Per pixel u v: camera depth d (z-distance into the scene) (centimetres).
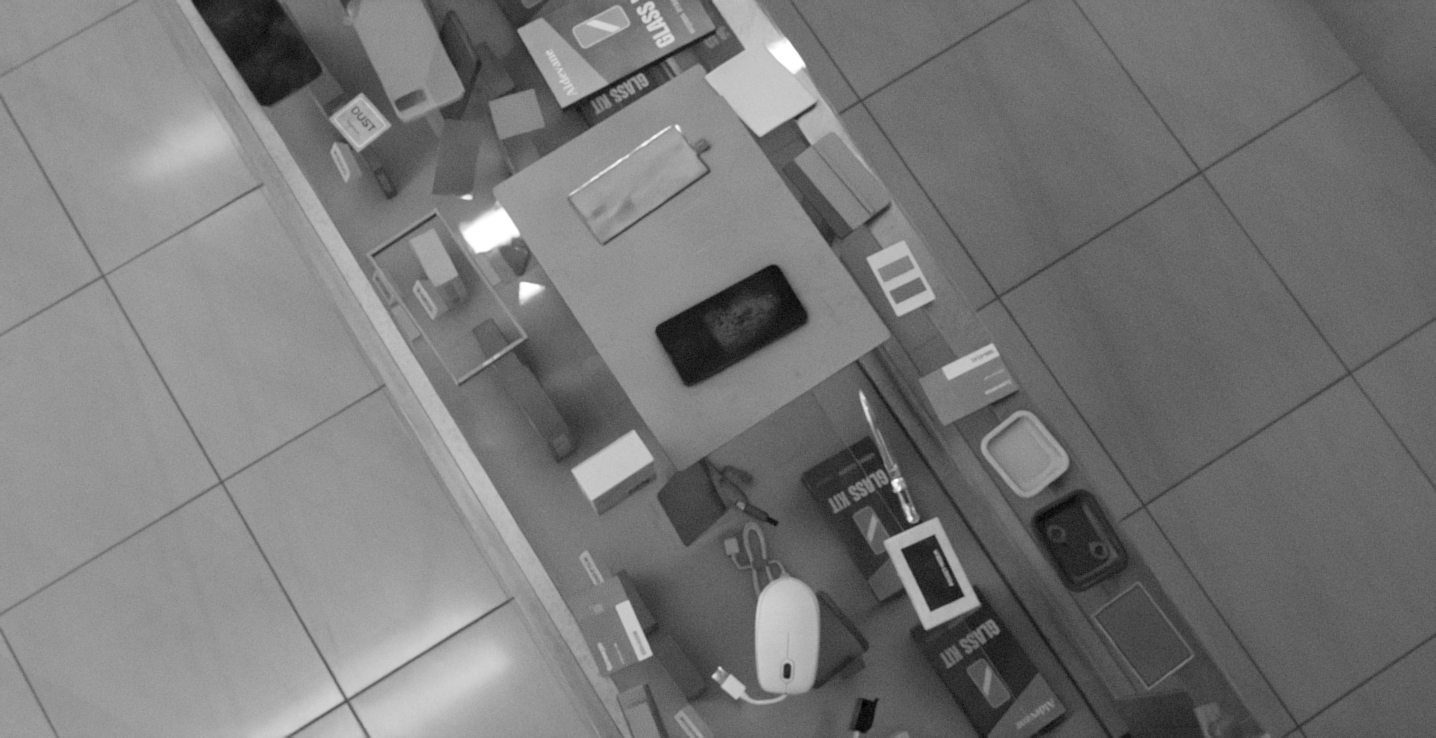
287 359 267.8
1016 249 271.0
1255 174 273.6
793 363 169.2
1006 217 272.3
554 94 174.7
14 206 273.9
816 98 175.8
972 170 274.1
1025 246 271.1
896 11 280.5
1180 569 259.2
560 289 171.1
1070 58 278.3
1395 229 271.4
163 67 279.2
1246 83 277.2
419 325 169.5
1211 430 264.2
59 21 281.2
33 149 276.1
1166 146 274.8
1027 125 275.8
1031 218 272.2
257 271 271.1
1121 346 267.3
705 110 175.3
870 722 158.9
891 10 280.6
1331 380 265.8
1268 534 260.4
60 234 272.8
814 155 174.2
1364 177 273.4
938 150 274.9
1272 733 253.6
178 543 261.3
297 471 263.7
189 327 269.1
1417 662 255.8
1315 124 275.5
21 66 279.4
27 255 272.0
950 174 274.0
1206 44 278.8
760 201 173.0
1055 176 273.8
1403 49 264.0
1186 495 261.8
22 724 255.3
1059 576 163.1
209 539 261.4
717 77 176.1
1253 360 266.6
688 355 168.5
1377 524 260.6
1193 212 272.2
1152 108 276.3
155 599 259.4
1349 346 267.1
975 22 280.0
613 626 163.6
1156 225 271.7
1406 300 268.7
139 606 259.2
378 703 255.6
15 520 262.4
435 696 255.8
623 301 170.7
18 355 268.3
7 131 276.8
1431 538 260.1
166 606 259.1
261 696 255.9
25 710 255.7
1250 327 267.8
